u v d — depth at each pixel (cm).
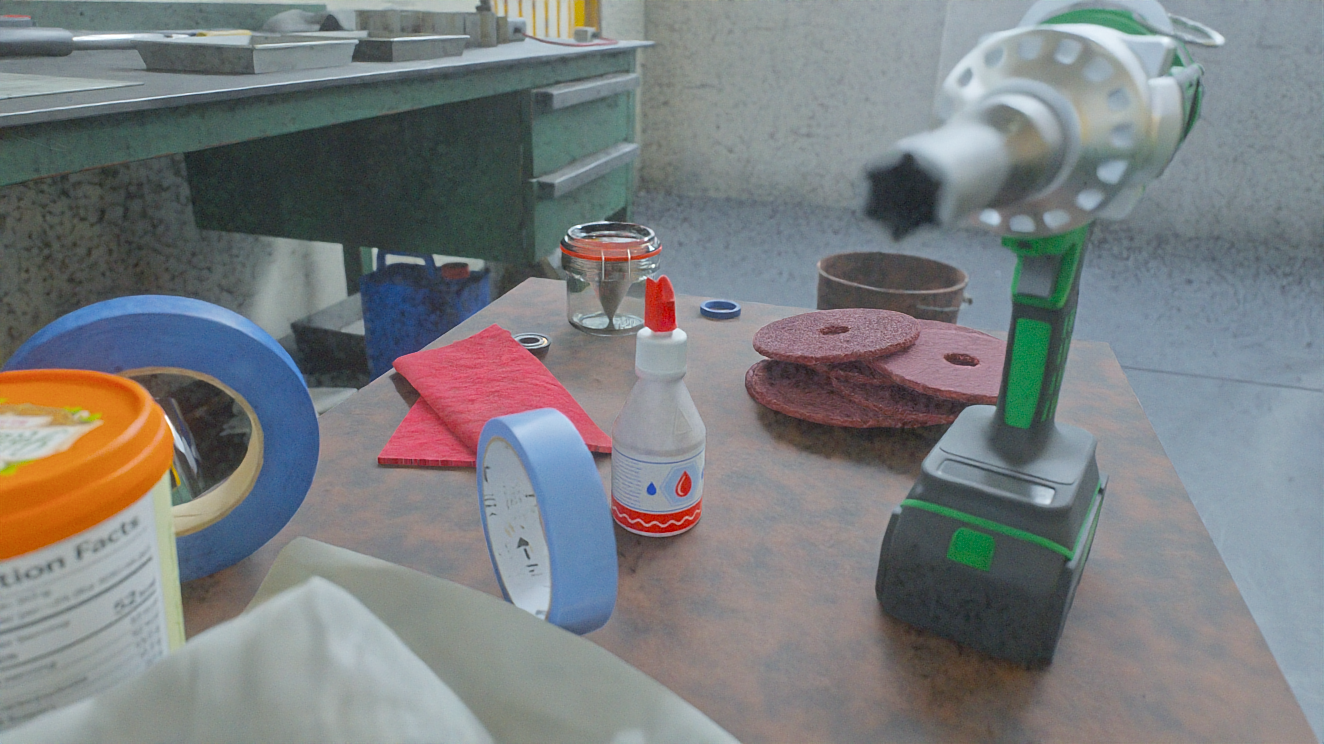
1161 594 41.7
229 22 164.7
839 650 37.4
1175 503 49.6
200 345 37.3
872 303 174.2
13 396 32.3
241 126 74.4
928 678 36.0
